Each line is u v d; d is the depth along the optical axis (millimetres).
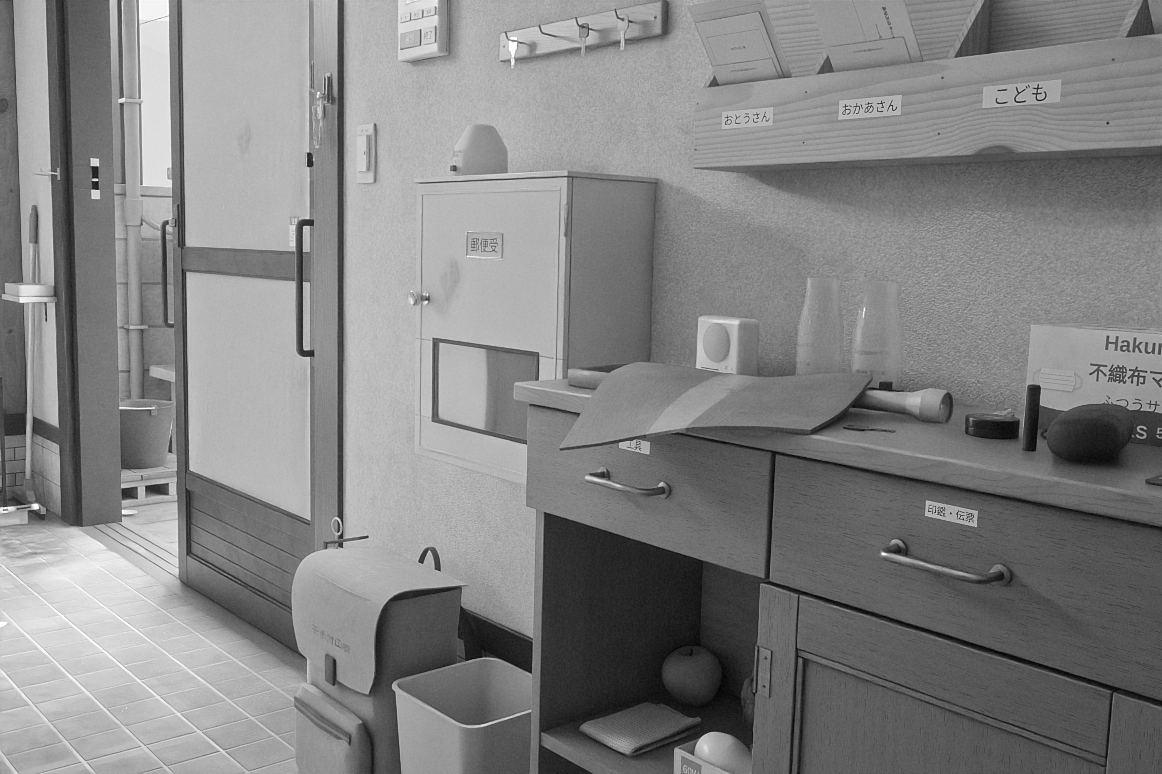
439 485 2216
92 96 3833
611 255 1672
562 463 1390
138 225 5072
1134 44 1084
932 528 1004
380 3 2271
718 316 1502
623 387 1304
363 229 2375
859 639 1071
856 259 1450
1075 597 909
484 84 2026
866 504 1055
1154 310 1176
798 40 1486
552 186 1626
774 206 1546
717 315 1637
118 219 5101
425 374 1908
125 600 3196
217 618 3064
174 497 4402
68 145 3834
